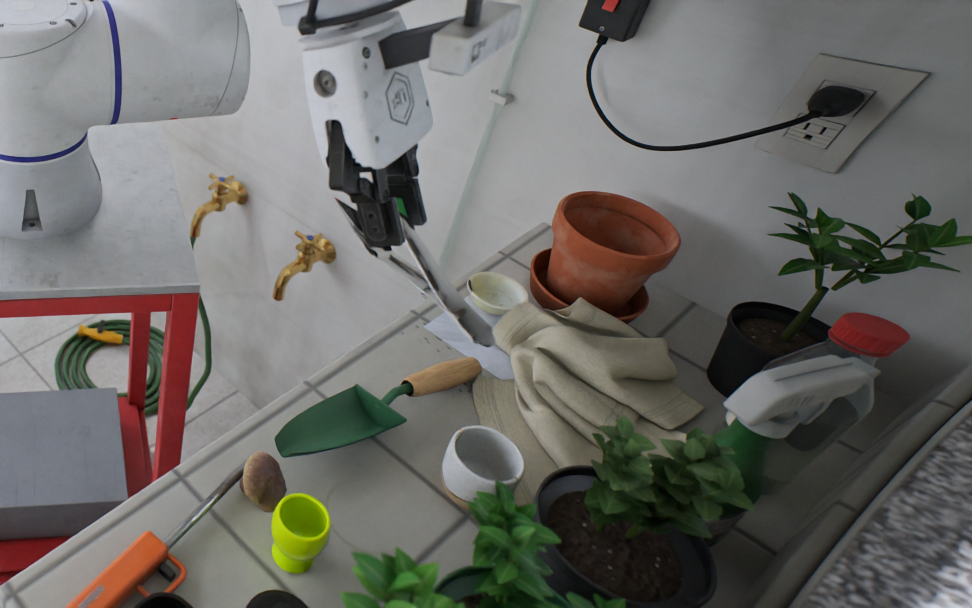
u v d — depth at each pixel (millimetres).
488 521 550
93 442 1488
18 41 912
